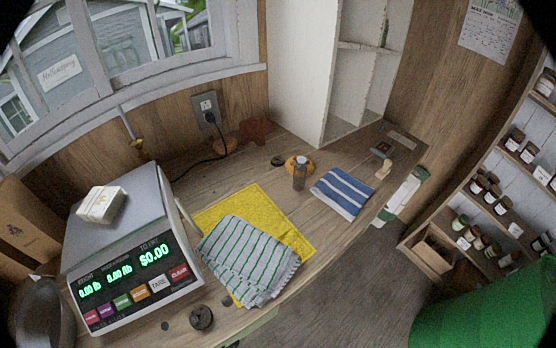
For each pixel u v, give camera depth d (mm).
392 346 761
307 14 343
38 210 241
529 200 435
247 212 427
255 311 281
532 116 320
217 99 562
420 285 1006
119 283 236
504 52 317
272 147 609
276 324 927
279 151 593
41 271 247
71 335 161
